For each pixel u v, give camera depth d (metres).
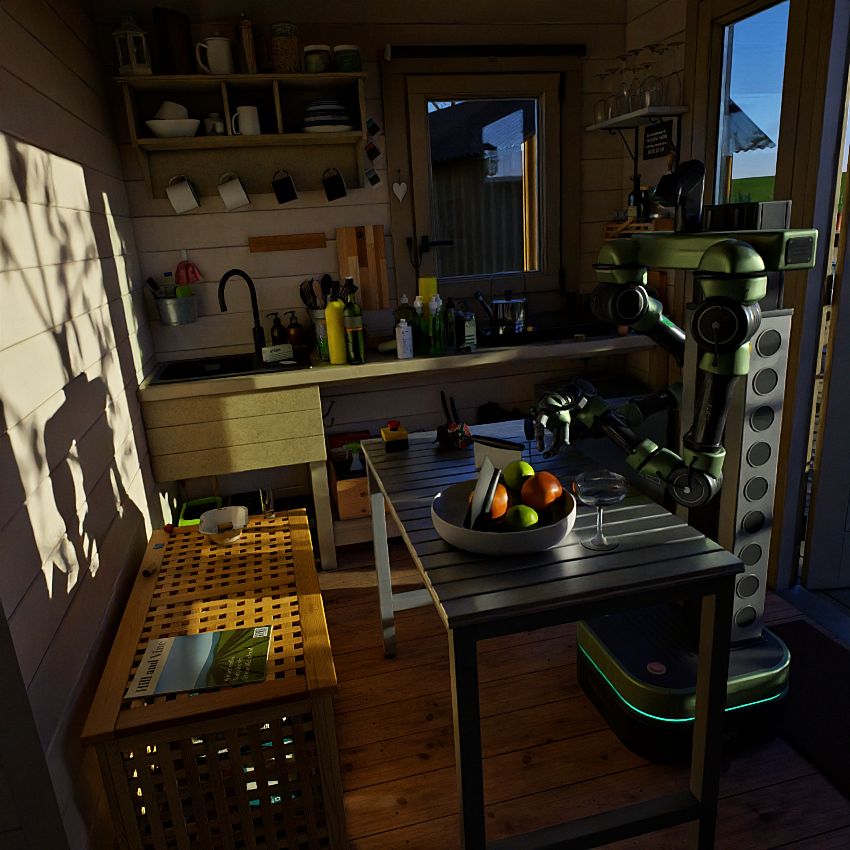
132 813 1.386
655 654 1.813
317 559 3.016
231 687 1.416
